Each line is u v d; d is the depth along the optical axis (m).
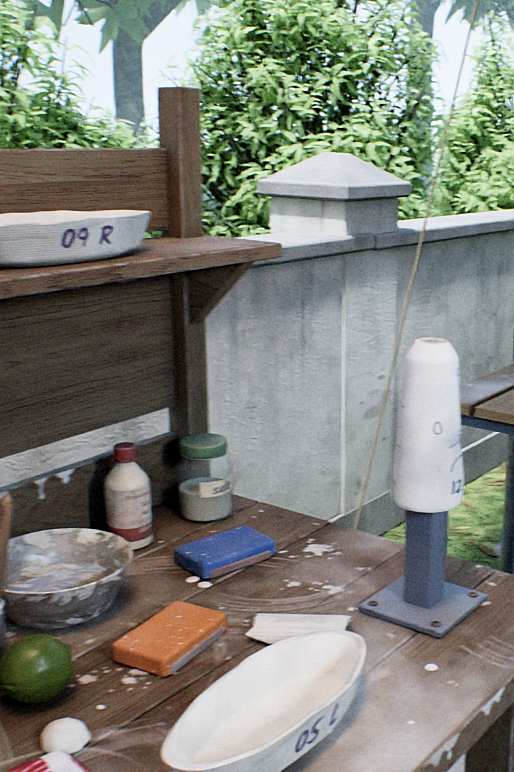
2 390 1.090
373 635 1.022
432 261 3.351
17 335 1.095
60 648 0.868
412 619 1.042
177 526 1.281
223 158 5.562
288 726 0.844
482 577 1.168
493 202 7.095
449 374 0.992
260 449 2.696
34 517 1.160
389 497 3.349
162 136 1.246
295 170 2.942
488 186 7.176
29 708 0.861
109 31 13.275
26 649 0.847
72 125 4.283
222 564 1.141
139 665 0.929
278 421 2.746
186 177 1.251
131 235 1.072
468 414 1.949
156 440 1.322
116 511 1.181
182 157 1.239
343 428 3.034
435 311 3.429
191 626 0.978
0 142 3.949
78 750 0.801
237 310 2.513
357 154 5.233
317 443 2.931
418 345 0.993
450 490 1.019
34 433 1.140
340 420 3.018
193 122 1.244
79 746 0.800
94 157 1.146
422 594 1.066
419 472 1.007
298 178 2.899
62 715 0.854
